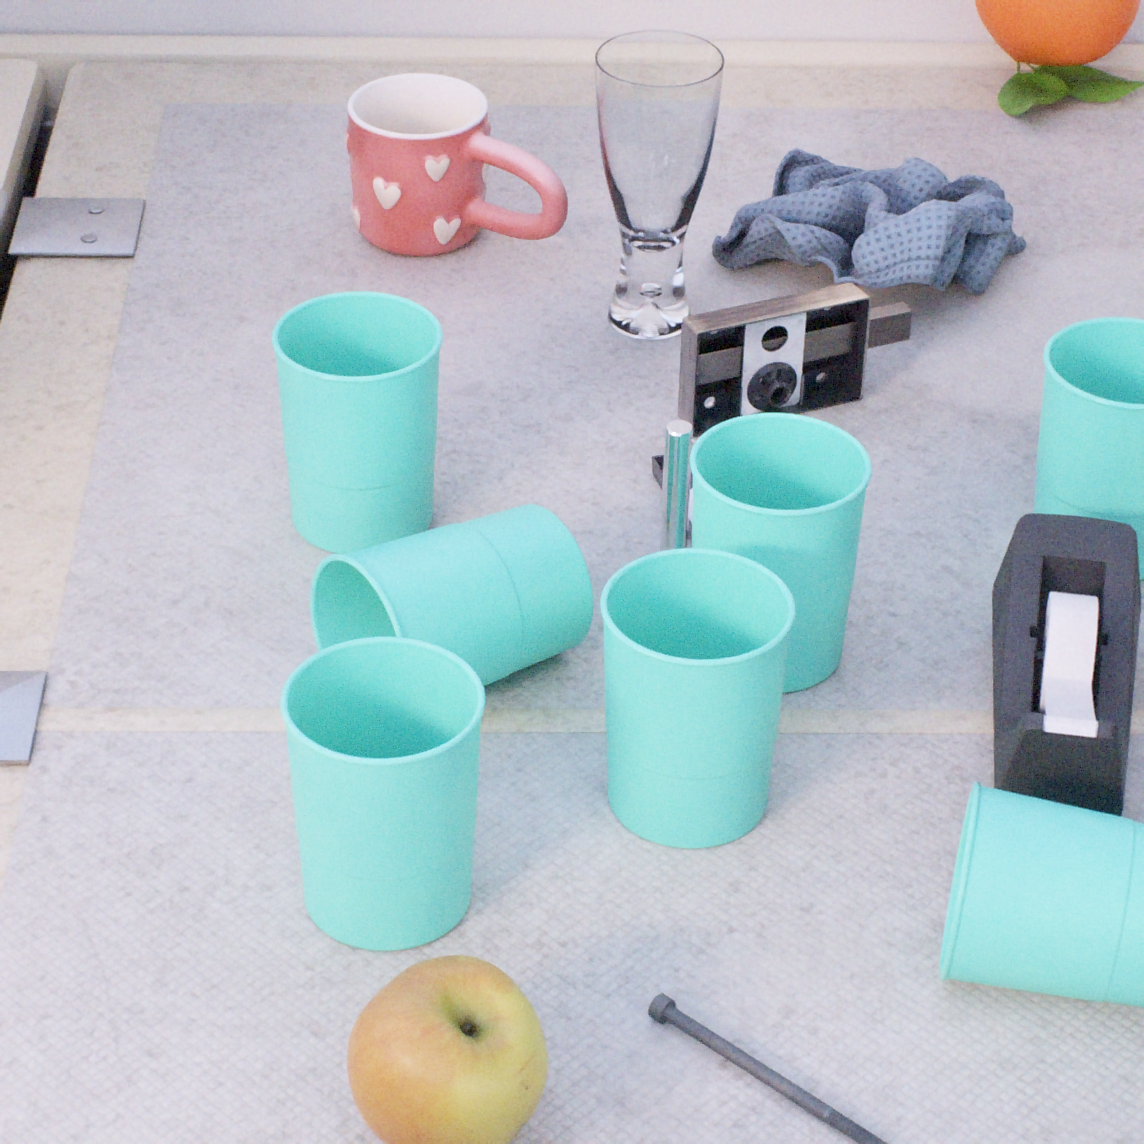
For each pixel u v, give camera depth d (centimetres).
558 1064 106.1
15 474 136.8
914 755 120.9
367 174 151.3
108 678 124.1
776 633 114.8
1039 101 166.7
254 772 119.2
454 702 110.5
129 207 157.2
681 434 124.1
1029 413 142.5
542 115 167.5
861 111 168.6
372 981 109.4
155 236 155.3
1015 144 165.6
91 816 116.8
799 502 125.8
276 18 176.4
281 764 119.7
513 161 149.1
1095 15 165.6
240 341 146.7
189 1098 104.4
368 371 133.6
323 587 122.3
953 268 148.1
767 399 140.3
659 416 141.7
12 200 161.7
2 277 165.6
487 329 148.1
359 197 153.0
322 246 154.7
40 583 129.8
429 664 110.4
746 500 125.8
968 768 120.2
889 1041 107.3
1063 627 118.0
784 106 169.2
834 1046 107.1
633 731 113.1
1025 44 167.5
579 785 118.9
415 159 149.6
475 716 106.6
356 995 108.8
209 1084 105.0
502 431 140.4
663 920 112.4
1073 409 126.3
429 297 150.6
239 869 114.4
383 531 131.0
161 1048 106.4
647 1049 106.8
